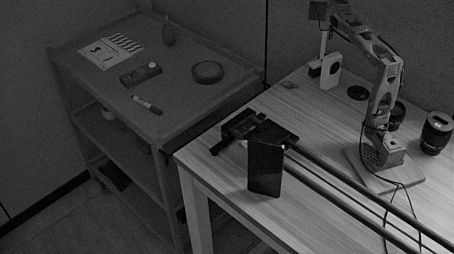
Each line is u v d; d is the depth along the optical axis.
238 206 0.924
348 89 1.204
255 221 0.899
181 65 1.464
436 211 0.883
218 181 0.977
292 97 1.191
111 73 1.447
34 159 1.859
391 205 0.840
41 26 1.577
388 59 0.871
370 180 0.942
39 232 1.923
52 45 1.658
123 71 1.452
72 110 1.756
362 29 0.948
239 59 1.438
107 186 1.885
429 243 0.824
